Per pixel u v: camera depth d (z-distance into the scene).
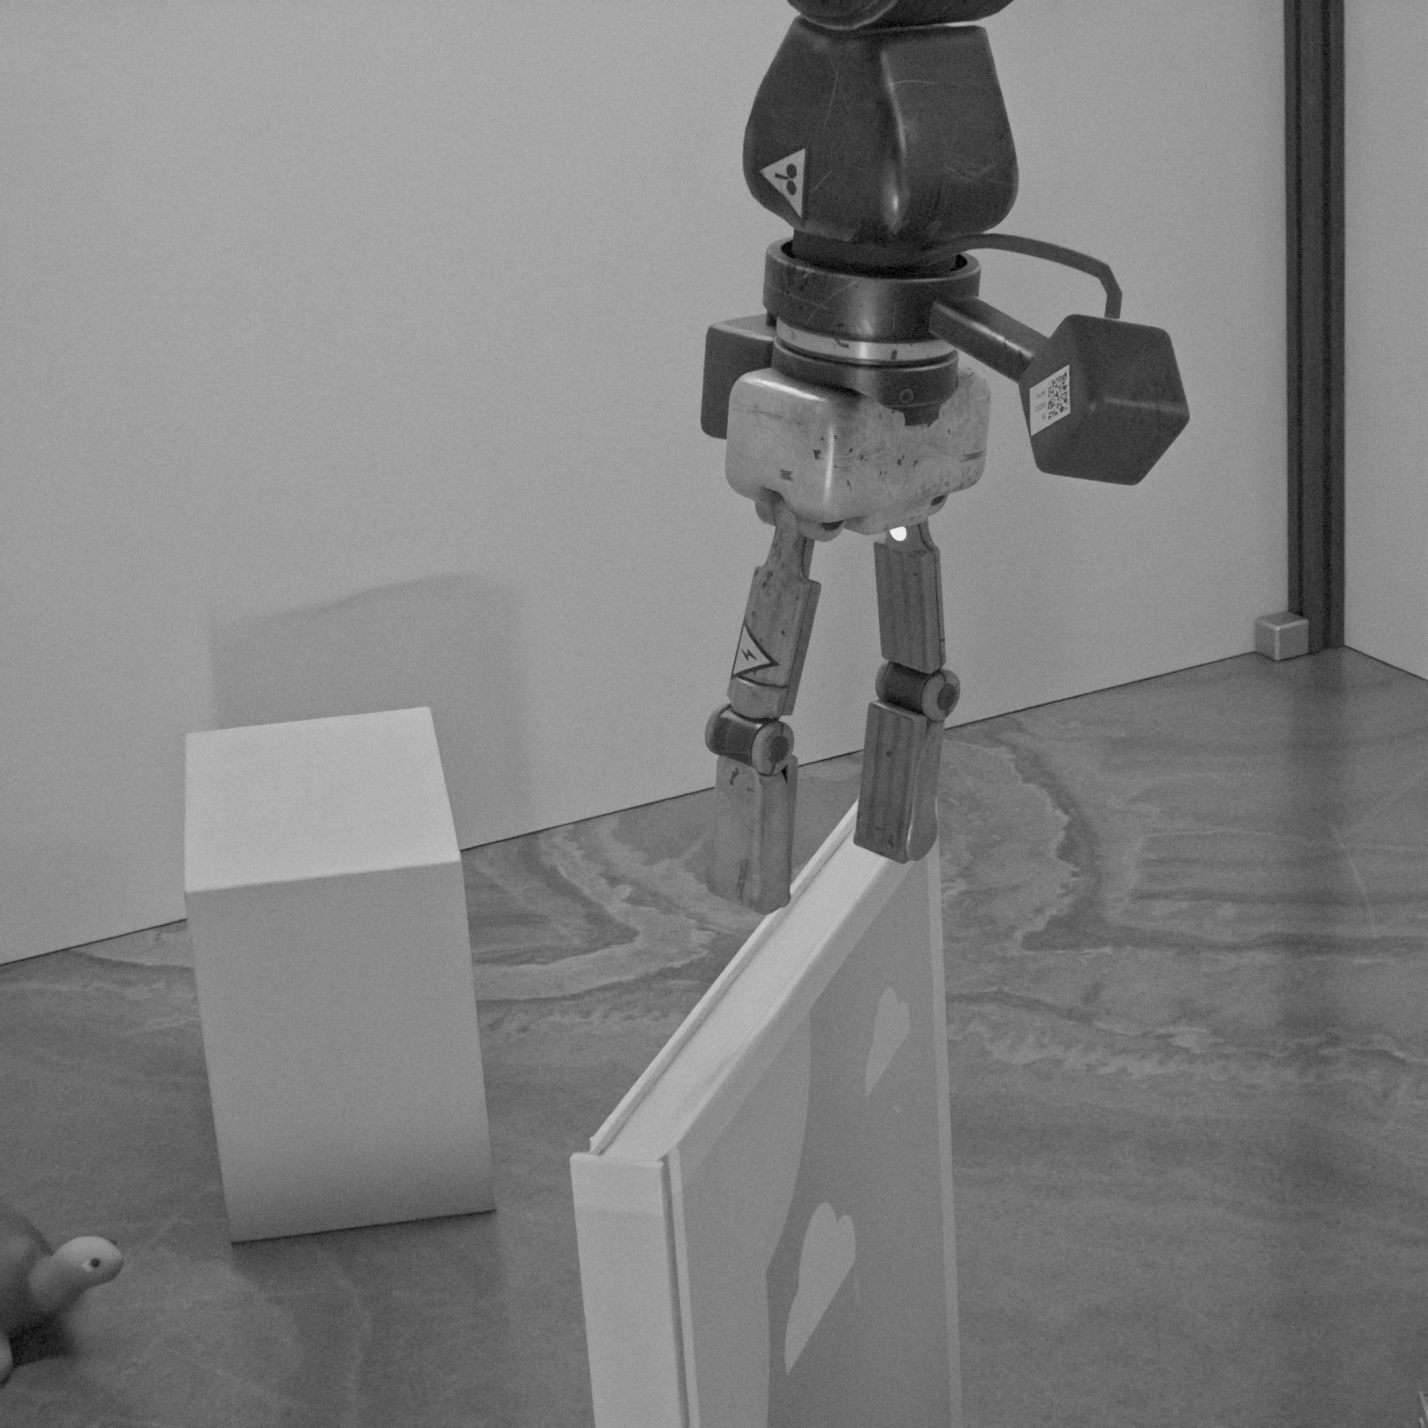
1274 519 1.565
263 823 1.106
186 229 1.278
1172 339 1.508
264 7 1.267
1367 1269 1.037
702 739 1.453
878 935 0.818
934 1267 0.889
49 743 1.313
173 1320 1.056
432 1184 1.104
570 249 1.356
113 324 1.275
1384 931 1.274
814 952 0.772
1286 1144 1.118
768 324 0.722
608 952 1.305
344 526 1.345
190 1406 1.007
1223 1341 1.003
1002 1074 1.182
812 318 0.684
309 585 1.345
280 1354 1.032
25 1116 1.201
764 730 0.706
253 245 1.293
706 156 1.372
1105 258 1.479
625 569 1.411
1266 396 1.542
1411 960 1.248
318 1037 1.080
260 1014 1.074
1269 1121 1.135
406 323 1.332
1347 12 1.475
